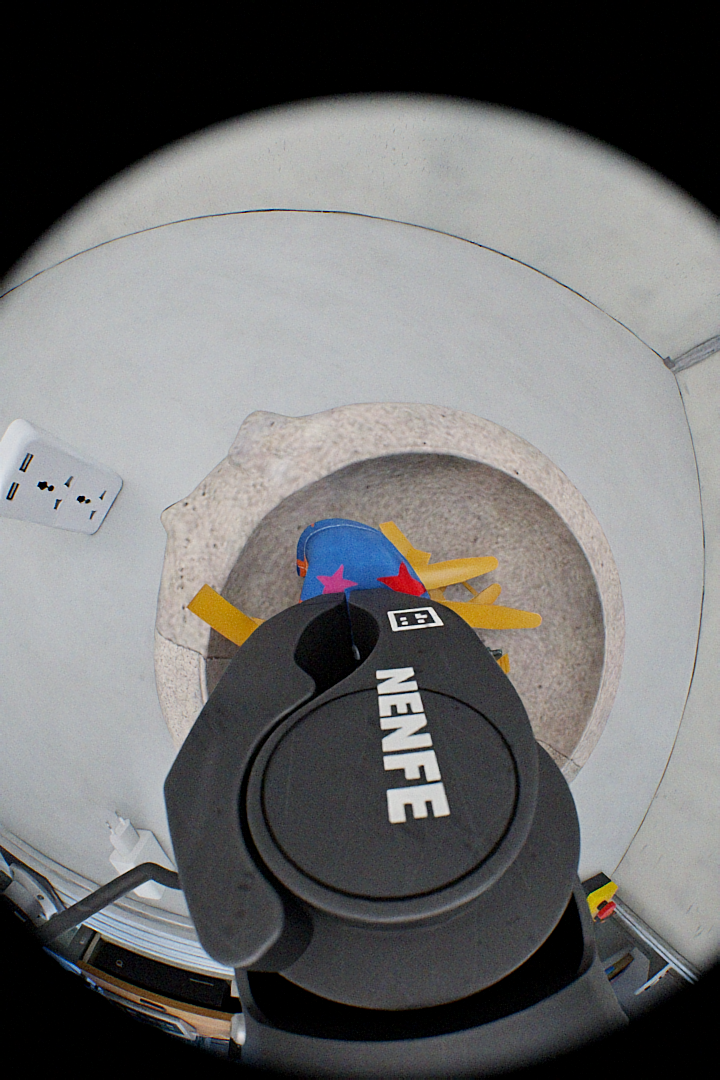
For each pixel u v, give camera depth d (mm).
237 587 144
